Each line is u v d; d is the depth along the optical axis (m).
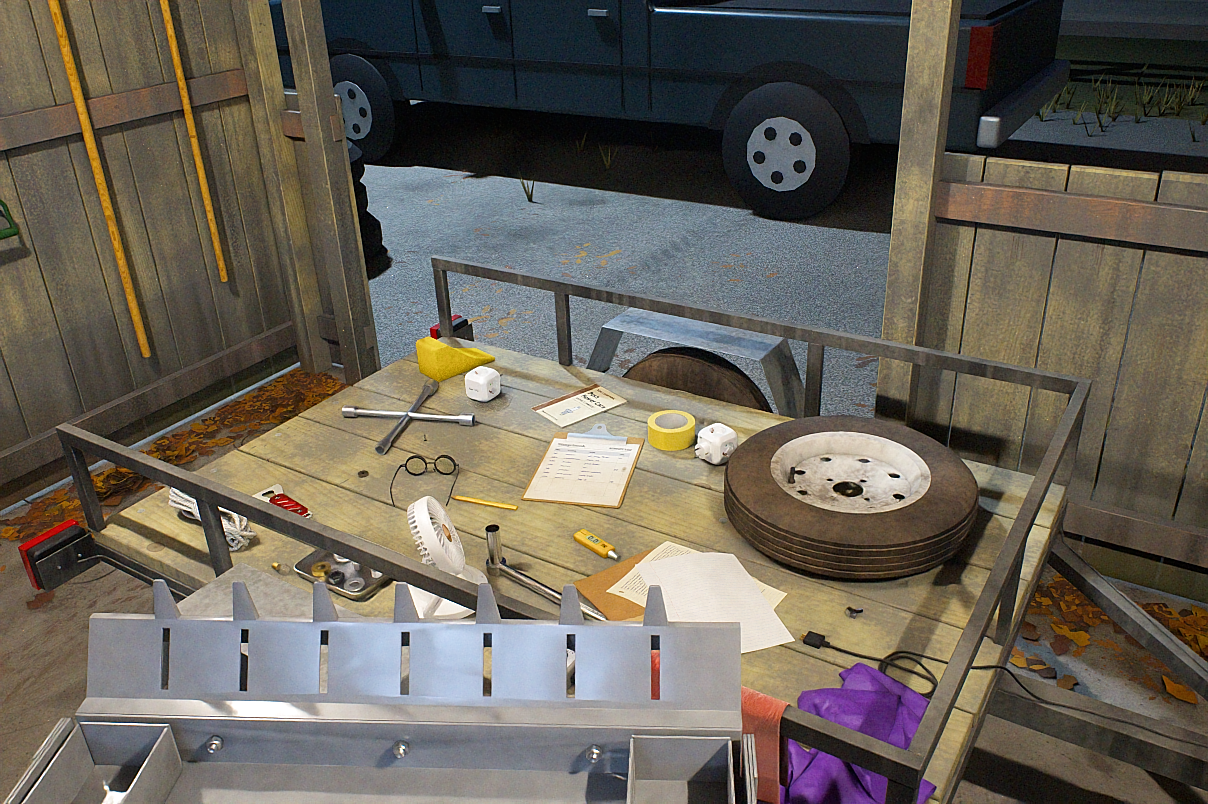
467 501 2.269
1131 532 2.561
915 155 2.418
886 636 1.819
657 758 0.919
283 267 3.886
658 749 0.914
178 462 3.448
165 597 0.972
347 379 3.954
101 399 3.407
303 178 3.753
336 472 2.410
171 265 3.525
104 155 3.229
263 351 3.909
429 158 7.533
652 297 2.648
